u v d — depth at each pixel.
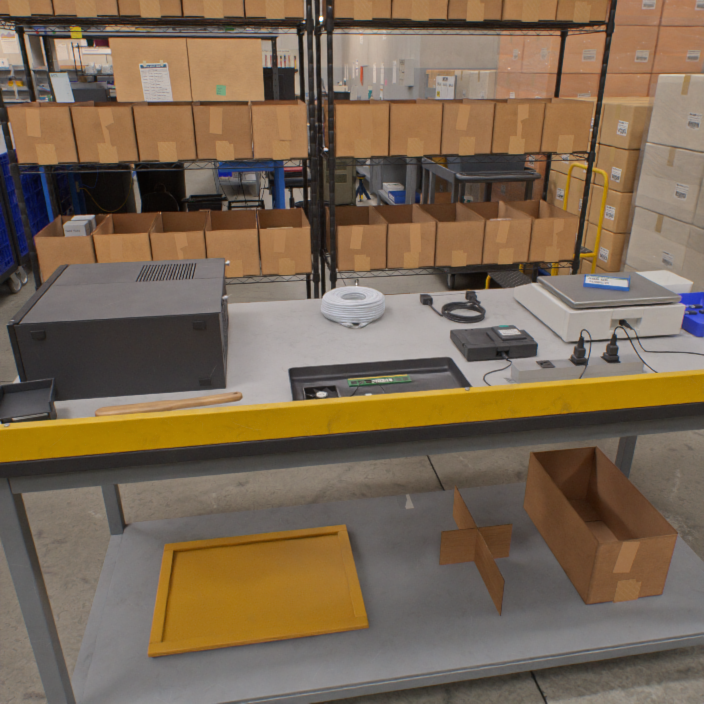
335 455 1.222
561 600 1.718
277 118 2.589
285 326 1.647
